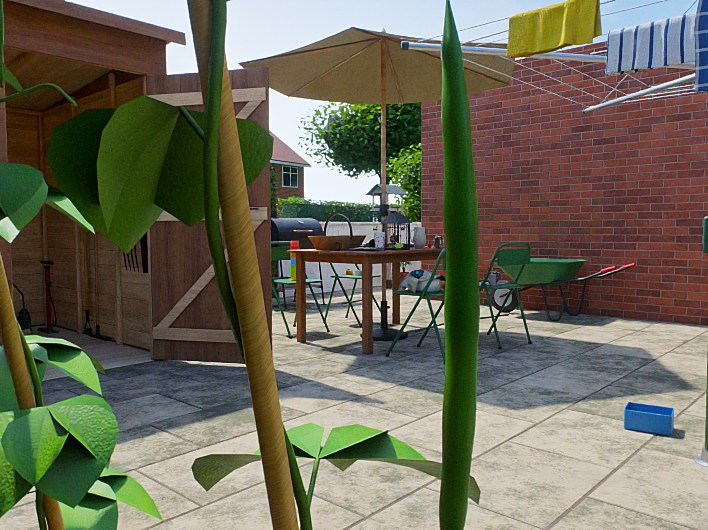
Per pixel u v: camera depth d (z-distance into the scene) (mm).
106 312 4842
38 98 5156
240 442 2526
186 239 3956
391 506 1938
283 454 245
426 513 1889
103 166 204
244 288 229
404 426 2720
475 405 188
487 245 6930
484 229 6947
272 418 239
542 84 6392
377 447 368
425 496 2008
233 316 238
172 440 2555
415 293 4088
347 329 5346
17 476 393
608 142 5960
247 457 351
